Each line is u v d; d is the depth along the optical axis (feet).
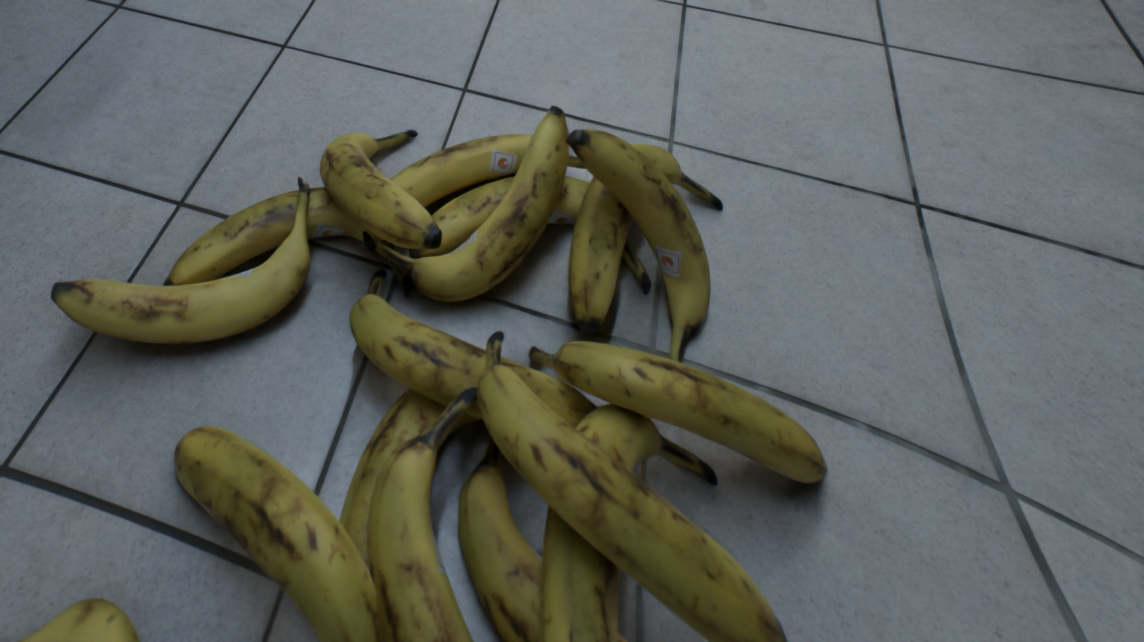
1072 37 2.674
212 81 2.497
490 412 1.414
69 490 1.663
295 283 1.878
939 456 1.739
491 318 1.912
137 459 1.690
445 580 1.389
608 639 1.310
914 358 1.868
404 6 2.773
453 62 2.562
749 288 1.979
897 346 1.885
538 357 1.762
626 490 1.324
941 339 1.904
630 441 1.542
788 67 2.556
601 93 2.464
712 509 1.631
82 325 1.772
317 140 2.318
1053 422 1.807
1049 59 2.597
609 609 1.333
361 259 2.035
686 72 2.536
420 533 1.406
